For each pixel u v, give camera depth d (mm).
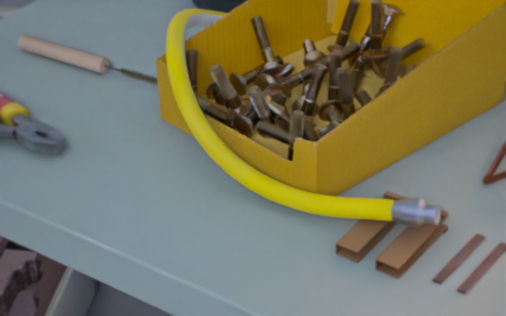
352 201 966
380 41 1146
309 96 1087
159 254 961
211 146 1029
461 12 1126
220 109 1100
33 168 1069
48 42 1229
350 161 1014
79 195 1032
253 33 1168
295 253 957
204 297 926
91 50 1247
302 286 924
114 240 978
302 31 1215
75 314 2183
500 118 1115
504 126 1104
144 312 2272
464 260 945
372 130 1018
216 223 993
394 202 953
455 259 942
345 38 1195
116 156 1081
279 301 910
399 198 986
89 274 1002
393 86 1019
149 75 1176
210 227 989
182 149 1087
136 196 1029
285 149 1072
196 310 939
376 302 906
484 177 1027
